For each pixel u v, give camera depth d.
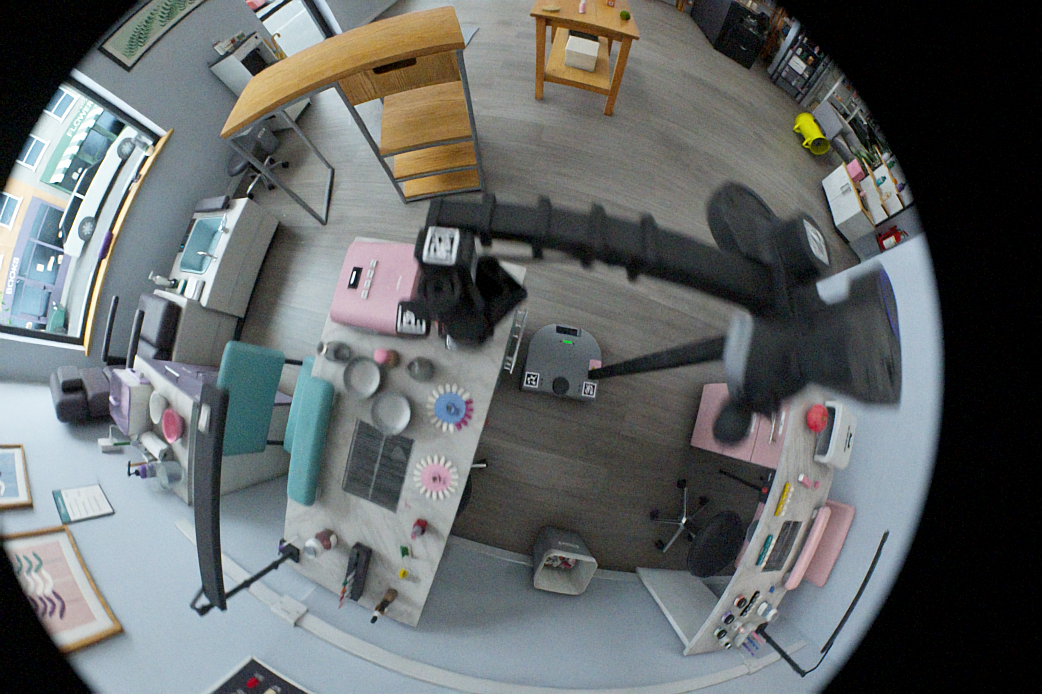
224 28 0.740
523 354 1.492
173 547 0.589
